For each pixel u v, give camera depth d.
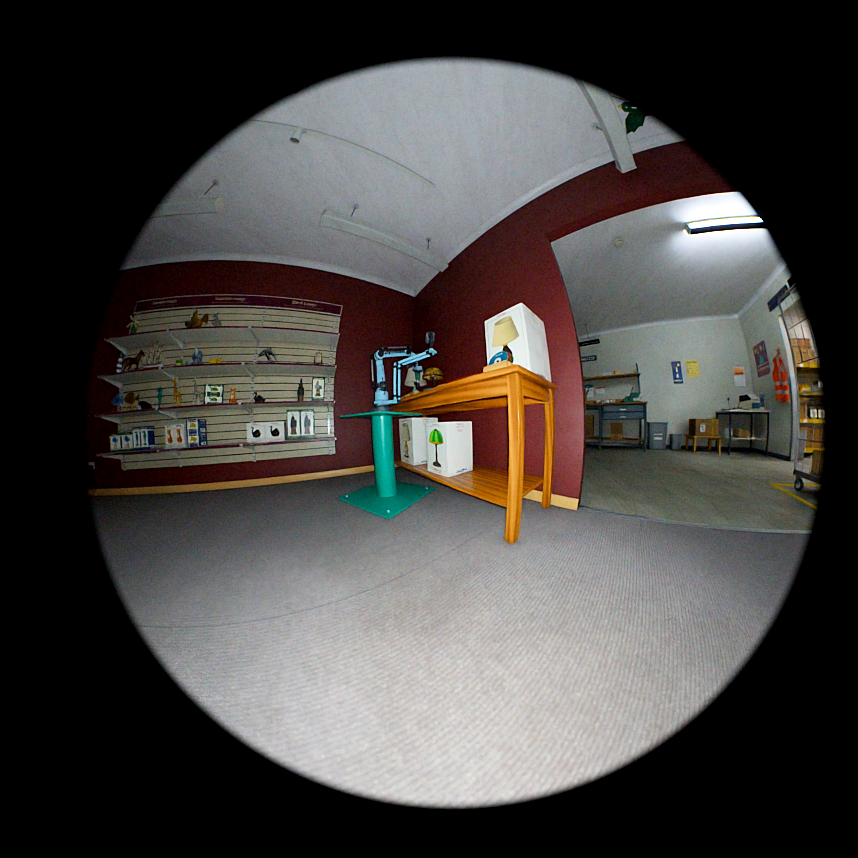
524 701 0.106
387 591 0.427
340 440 1.747
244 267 0.728
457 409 1.569
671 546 0.345
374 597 0.394
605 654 0.144
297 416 1.279
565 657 0.177
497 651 0.234
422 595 0.424
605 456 2.126
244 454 1.049
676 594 0.172
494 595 0.415
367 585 0.439
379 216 0.925
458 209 0.942
